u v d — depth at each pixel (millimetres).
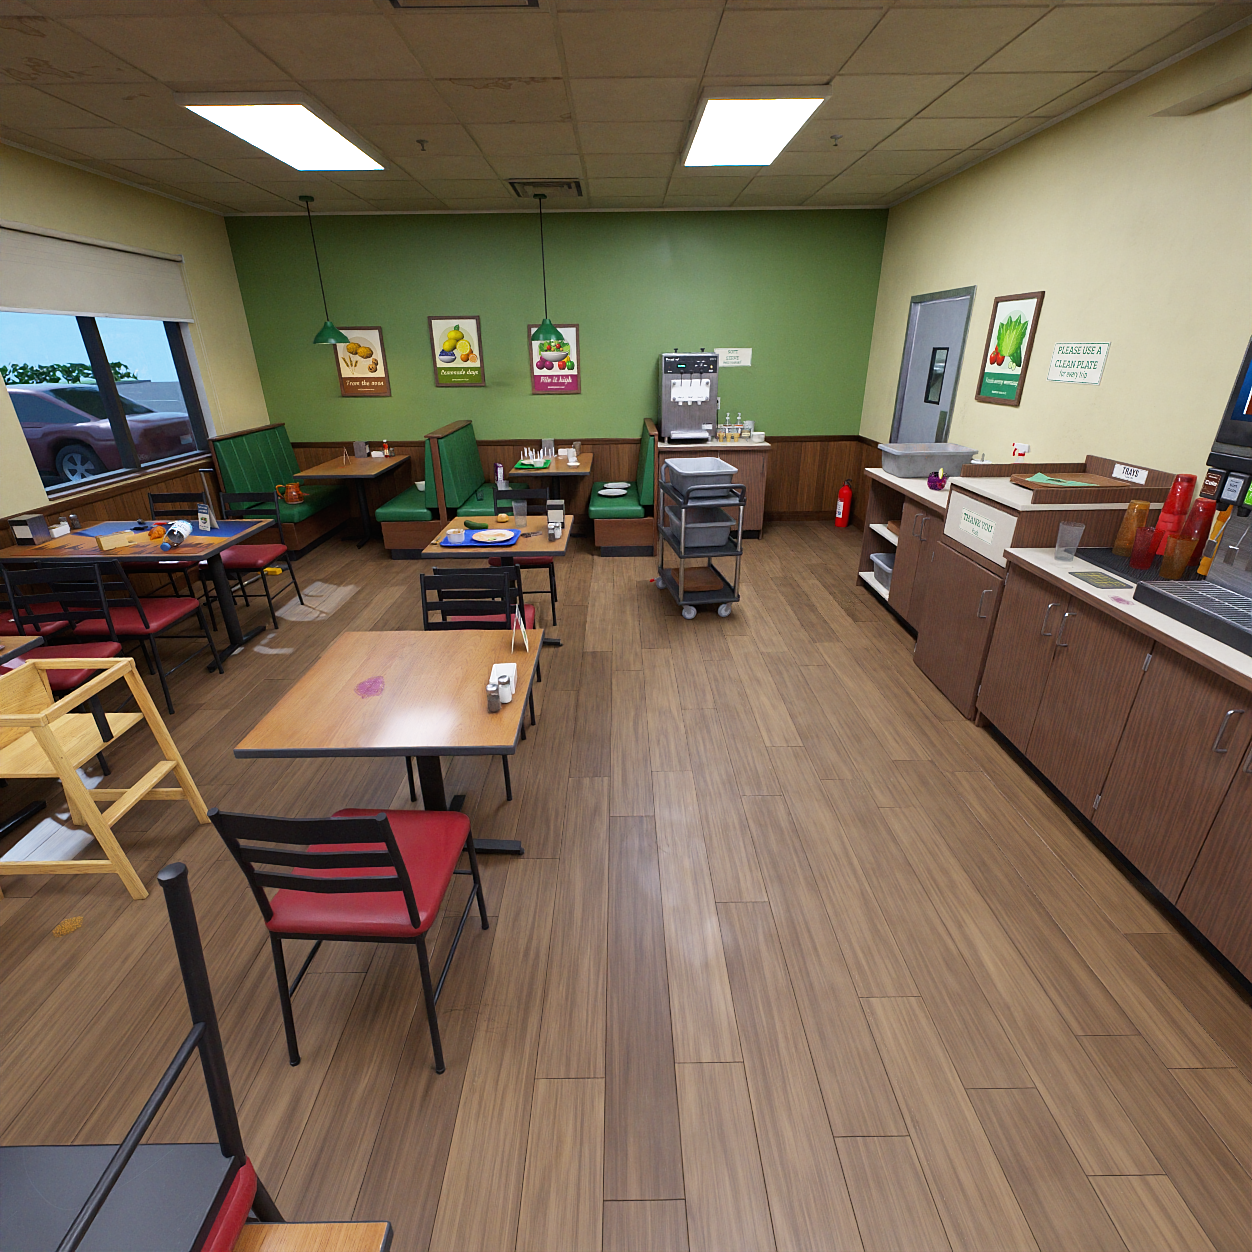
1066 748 2399
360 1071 1622
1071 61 2731
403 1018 1749
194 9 2230
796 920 2032
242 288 5746
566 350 5968
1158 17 2368
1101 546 2741
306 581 5073
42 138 3542
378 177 4430
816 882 2175
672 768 2771
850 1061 1631
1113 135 3035
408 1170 1425
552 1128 1499
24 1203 725
